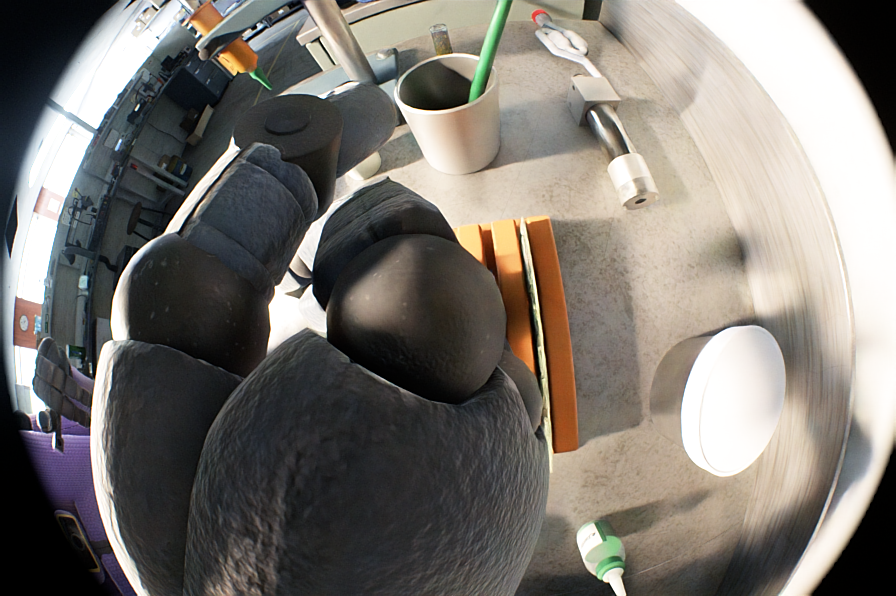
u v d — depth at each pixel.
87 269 0.801
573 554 0.154
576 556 0.153
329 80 0.255
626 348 0.177
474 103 0.141
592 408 0.175
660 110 0.198
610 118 0.173
